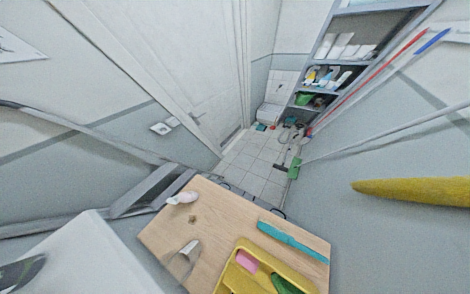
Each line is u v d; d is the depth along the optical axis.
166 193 0.702
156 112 0.505
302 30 1.027
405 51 0.623
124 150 0.470
